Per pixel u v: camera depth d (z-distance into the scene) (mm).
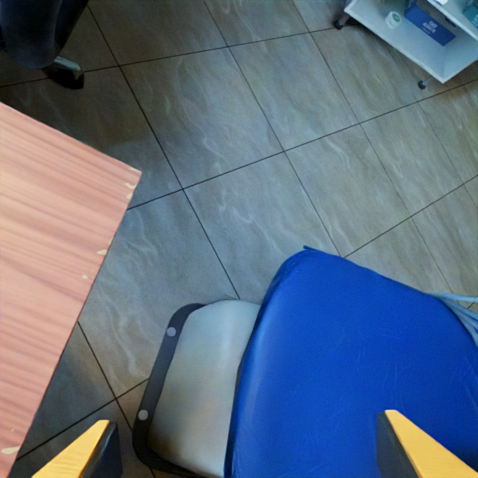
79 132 1155
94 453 96
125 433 996
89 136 1165
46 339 310
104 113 1204
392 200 1637
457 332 832
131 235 1138
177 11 1429
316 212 1449
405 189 1689
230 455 619
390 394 719
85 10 1272
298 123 1531
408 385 740
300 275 732
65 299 324
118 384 1019
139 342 1068
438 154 1853
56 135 357
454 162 1889
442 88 2016
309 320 705
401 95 1856
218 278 1216
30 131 348
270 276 1295
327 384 680
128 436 997
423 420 730
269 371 655
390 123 1766
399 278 1535
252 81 1490
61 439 936
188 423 811
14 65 1128
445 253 1687
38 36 566
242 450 609
